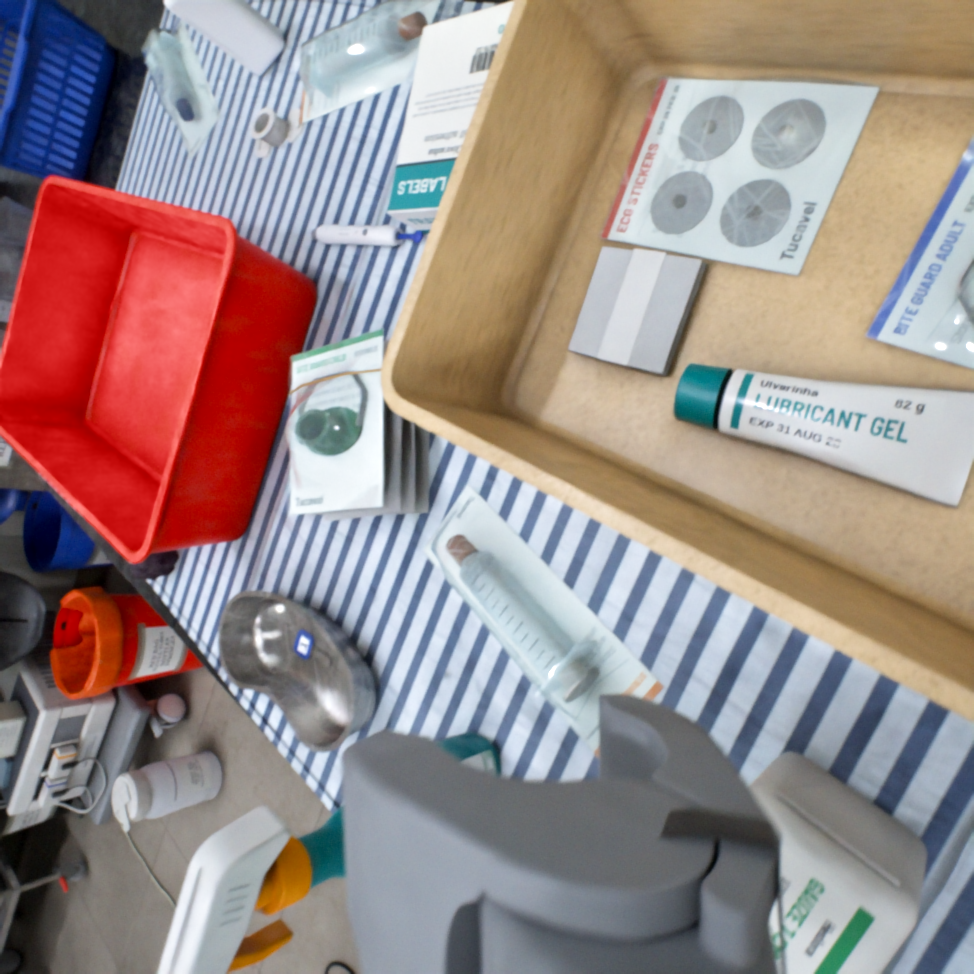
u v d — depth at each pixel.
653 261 0.429
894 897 0.269
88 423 0.915
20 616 1.978
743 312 0.402
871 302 0.362
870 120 0.369
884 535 0.349
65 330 0.872
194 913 0.315
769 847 0.146
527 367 0.493
